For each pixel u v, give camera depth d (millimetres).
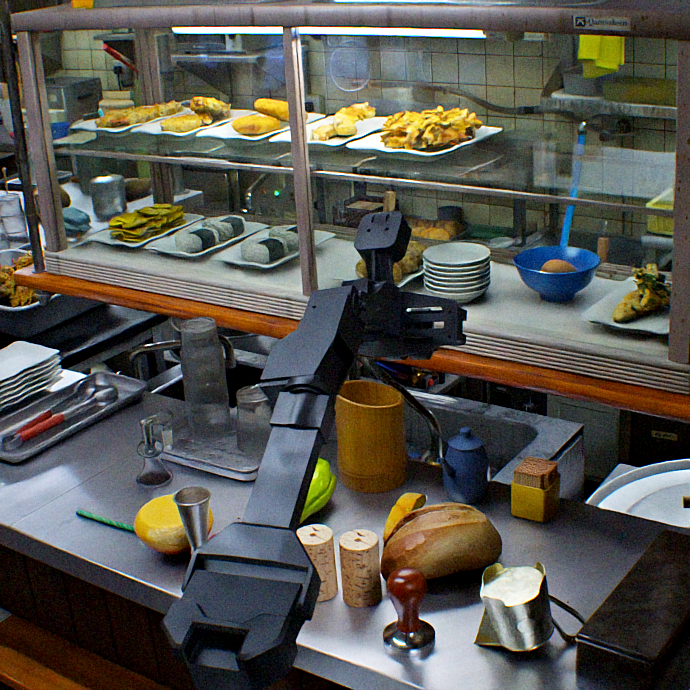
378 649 1204
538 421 2053
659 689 1082
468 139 1571
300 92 1517
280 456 928
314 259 1613
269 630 803
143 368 2730
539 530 1411
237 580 855
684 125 1221
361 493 1527
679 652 1115
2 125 5435
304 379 959
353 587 1270
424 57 3619
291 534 871
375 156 1580
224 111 1825
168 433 1533
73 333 2279
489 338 1469
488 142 1629
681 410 1317
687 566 1190
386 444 1501
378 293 1050
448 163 1516
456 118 1538
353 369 1971
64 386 1925
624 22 1213
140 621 1626
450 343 1088
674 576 1175
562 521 1427
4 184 3373
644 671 1060
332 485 1480
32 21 1746
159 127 1827
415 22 1363
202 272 1760
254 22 1500
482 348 1481
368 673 1176
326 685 1435
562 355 1415
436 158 1534
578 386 1389
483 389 3404
